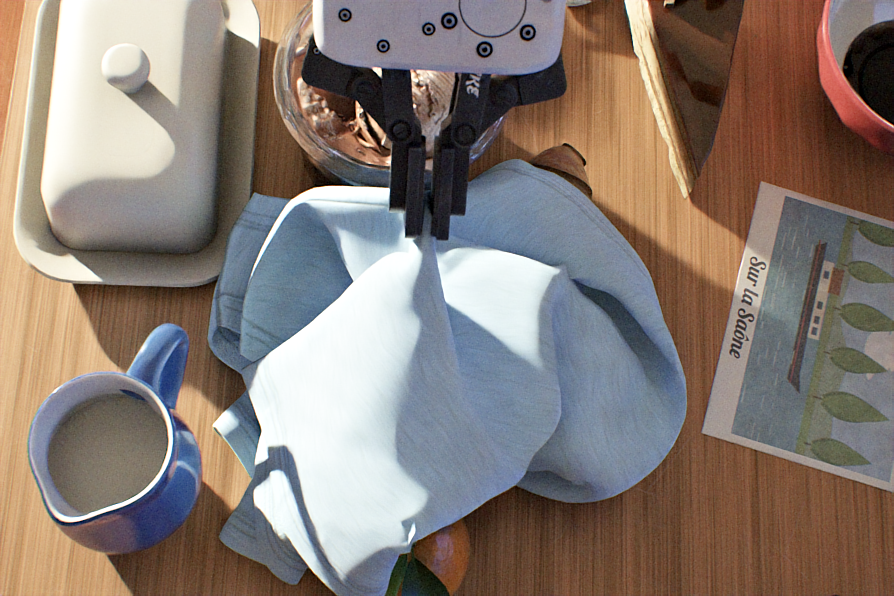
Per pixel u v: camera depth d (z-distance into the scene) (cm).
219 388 71.9
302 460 63.6
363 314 61.8
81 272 71.7
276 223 67.4
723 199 77.6
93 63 70.3
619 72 79.6
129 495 65.2
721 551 71.4
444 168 58.5
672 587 70.6
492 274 66.4
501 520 70.9
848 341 75.5
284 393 67.0
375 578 60.8
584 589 70.2
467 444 60.8
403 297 60.1
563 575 70.3
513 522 71.0
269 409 67.7
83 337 72.1
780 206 77.7
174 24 71.4
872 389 74.7
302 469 63.4
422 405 60.1
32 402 70.9
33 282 72.8
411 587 63.0
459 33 56.0
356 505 60.2
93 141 69.0
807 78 80.5
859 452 73.6
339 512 60.8
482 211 68.9
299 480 63.6
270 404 67.7
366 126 68.2
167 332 63.7
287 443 65.8
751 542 71.6
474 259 67.1
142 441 66.0
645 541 71.2
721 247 76.7
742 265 76.4
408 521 59.1
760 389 74.2
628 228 76.6
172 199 68.8
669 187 77.6
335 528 61.2
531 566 70.3
